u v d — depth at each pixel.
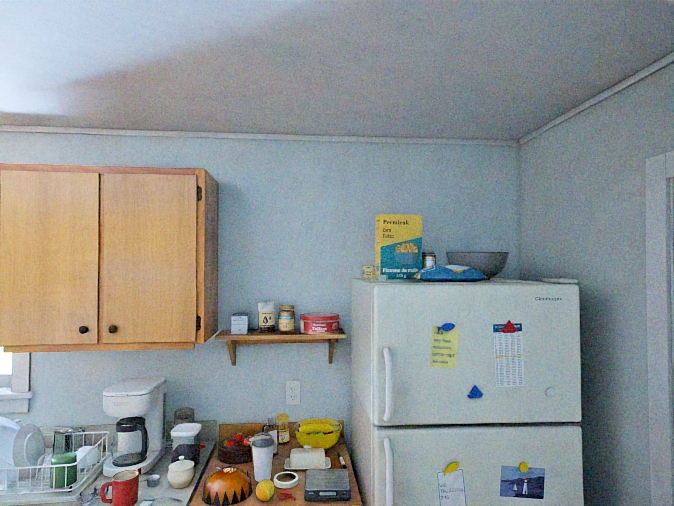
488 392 1.503
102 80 1.566
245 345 2.167
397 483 1.473
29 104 1.812
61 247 1.784
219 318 2.158
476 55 1.369
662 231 1.390
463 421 1.495
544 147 2.067
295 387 2.177
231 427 2.136
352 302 2.071
